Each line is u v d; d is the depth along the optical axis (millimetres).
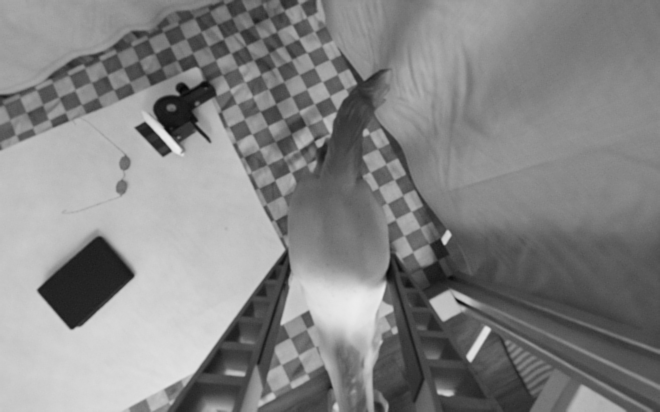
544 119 157
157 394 350
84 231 369
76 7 333
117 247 367
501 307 240
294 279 364
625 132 125
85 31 361
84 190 375
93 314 357
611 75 119
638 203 139
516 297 244
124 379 351
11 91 386
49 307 360
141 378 351
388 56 288
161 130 313
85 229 370
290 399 1041
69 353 354
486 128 204
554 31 137
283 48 397
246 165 380
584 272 194
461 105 227
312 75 393
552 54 141
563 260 207
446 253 369
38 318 358
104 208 373
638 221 144
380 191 377
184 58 395
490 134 202
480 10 168
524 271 257
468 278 328
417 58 239
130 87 390
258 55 396
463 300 305
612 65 117
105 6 353
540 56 148
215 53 396
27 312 359
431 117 278
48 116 386
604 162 141
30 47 351
